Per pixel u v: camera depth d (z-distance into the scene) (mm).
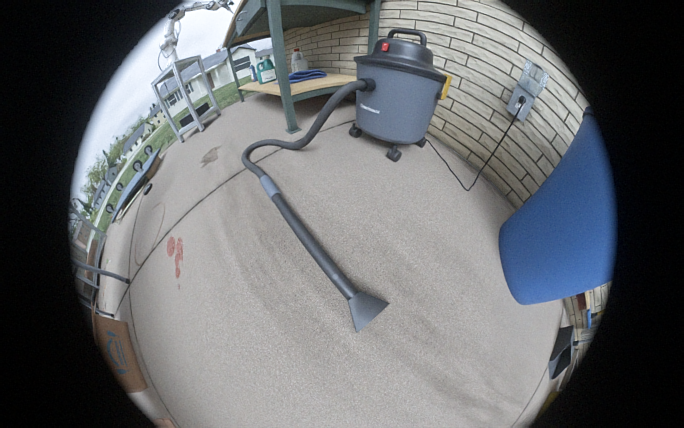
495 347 215
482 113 390
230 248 383
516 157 360
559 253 112
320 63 854
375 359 258
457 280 341
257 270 357
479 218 442
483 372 181
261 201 465
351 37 508
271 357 251
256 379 211
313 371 241
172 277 312
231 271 350
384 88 334
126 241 340
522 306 257
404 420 149
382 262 374
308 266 368
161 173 661
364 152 588
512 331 223
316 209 449
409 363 246
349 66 730
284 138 658
